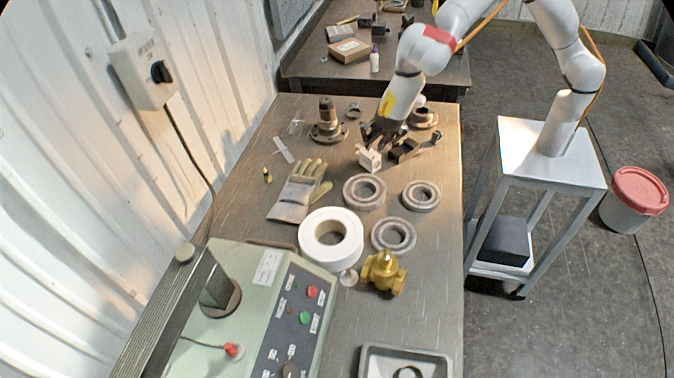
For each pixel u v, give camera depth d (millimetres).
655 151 2110
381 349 617
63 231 531
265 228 865
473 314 1516
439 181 925
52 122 503
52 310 533
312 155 1040
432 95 1311
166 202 804
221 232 868
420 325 670
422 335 656
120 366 382
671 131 2242
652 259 1582
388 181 941
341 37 1462
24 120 449
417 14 1633
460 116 2501
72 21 502
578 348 1355
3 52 391
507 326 1462
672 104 2475
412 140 1002
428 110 1081
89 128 578
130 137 660
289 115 1193
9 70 410
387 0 1734
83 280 599
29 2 410
